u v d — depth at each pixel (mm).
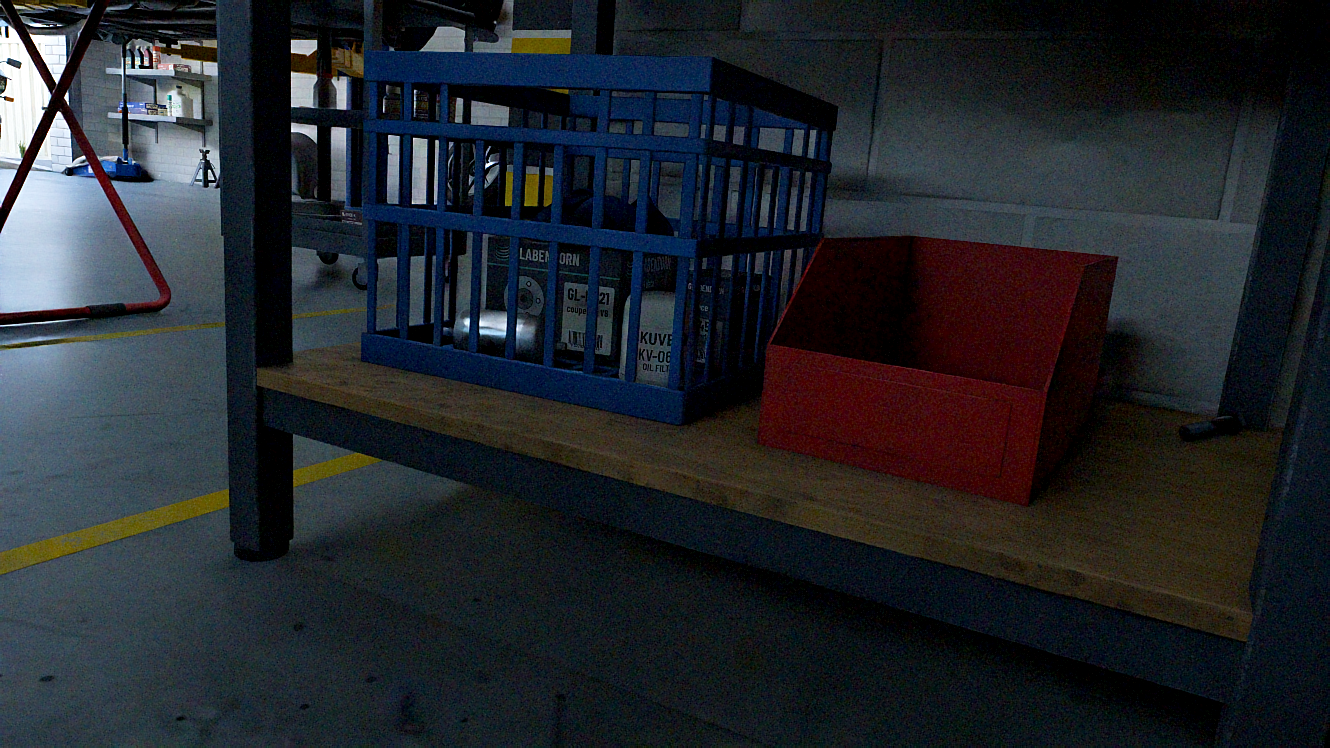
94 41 8964
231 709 668
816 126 985
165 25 5615
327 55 3276
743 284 994
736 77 762
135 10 5210
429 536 1004
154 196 6570
